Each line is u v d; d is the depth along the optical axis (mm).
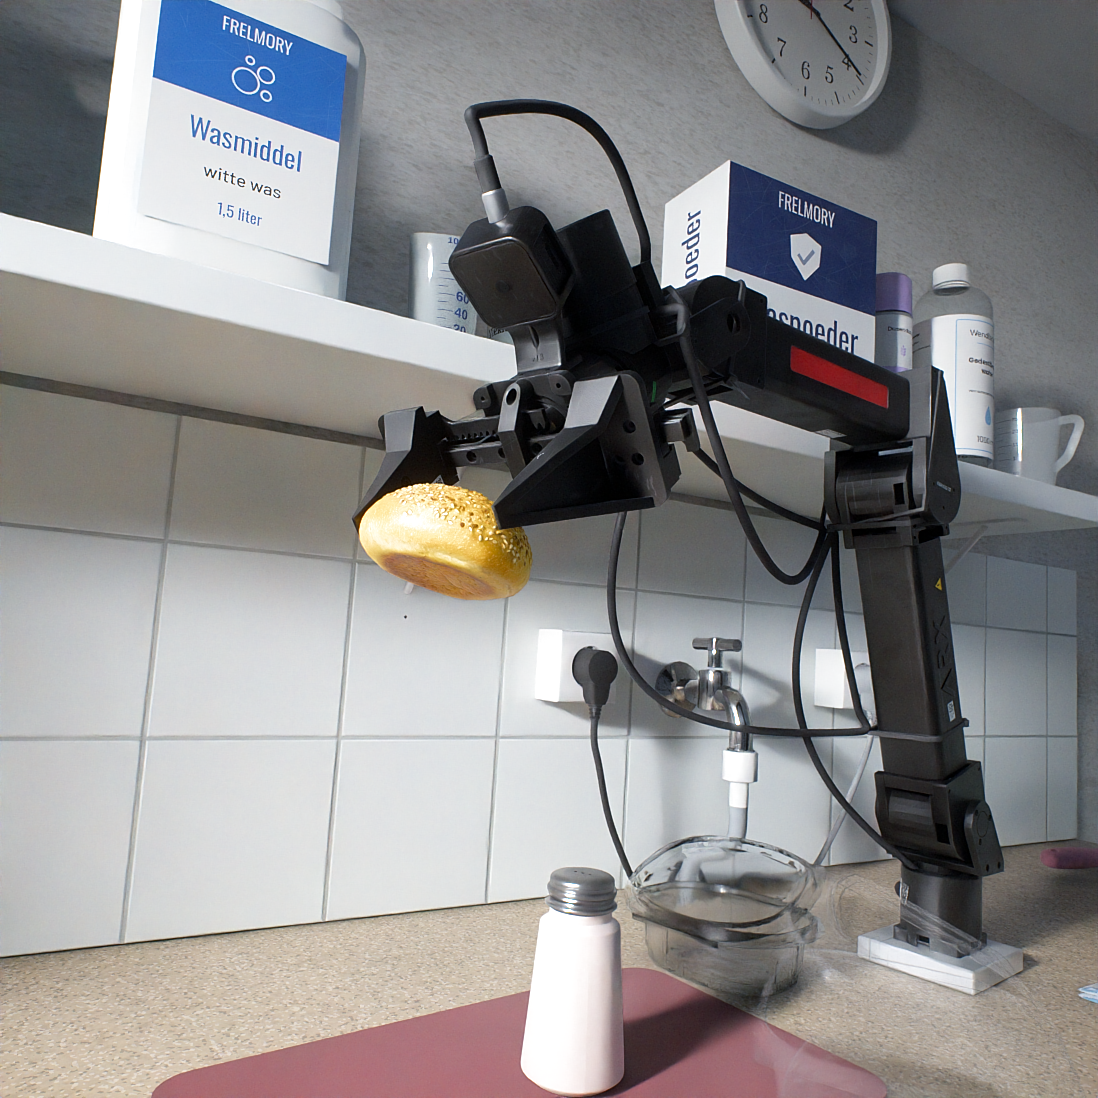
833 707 1031
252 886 683
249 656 692
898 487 653
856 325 830
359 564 743
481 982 607
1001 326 1271
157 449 666
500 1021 541
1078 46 1222
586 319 454
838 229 826
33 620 618
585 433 355
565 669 794
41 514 624
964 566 1178
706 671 853
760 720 970
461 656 787
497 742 801
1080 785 1306
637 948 696
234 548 691
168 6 510
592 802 850
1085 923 845
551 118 883
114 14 676
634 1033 536
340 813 722
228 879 674
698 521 941
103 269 460
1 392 616
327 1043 498
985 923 824
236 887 677
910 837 687
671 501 923
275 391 630
